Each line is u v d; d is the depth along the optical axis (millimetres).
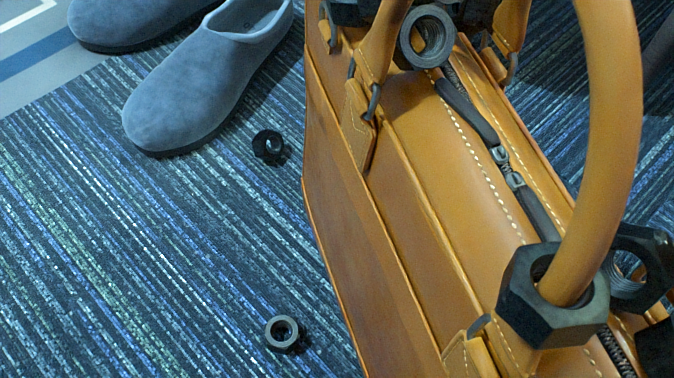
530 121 666
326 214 476
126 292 540
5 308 528
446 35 276
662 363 207
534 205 244
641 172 632
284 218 587
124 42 685
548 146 647
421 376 329
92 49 692
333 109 384
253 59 650
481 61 325
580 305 176
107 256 558
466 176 265
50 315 525
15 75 674
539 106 678
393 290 332
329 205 456
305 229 581
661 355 209
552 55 724
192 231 576
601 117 146
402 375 369
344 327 529
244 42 629
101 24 666
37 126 638
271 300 540
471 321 253
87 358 506
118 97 664
